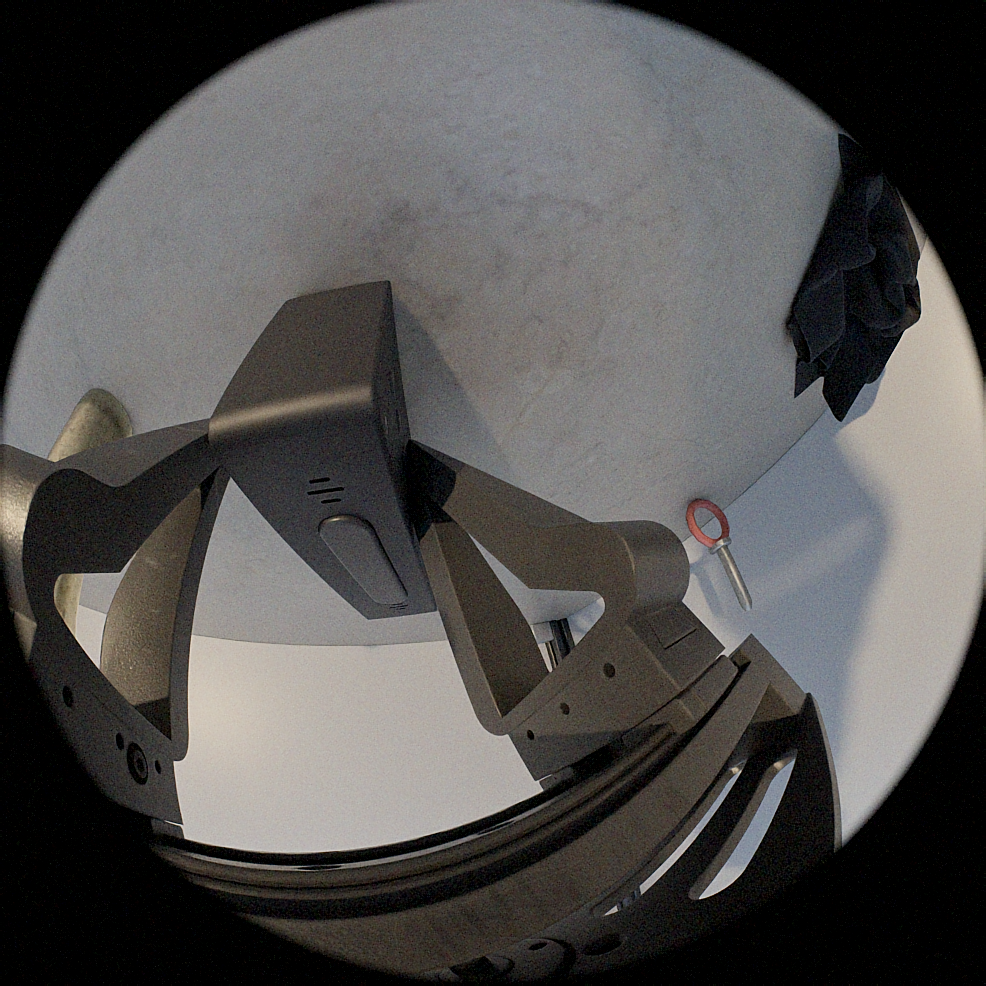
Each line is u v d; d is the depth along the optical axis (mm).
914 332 74
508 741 434
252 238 54
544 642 561
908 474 109
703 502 263
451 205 66
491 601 73
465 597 70
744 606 205
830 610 179
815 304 93
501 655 65
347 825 253
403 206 63
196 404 89
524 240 79
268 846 162
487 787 369
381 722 392
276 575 213
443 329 100
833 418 190
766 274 90
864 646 129
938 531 70
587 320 107
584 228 77
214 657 332
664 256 86
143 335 56
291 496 56
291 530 65
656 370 133
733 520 307
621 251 85
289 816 223
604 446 172
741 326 115
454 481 71
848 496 177
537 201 69
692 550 358
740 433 194
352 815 269
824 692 155
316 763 307
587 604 528
